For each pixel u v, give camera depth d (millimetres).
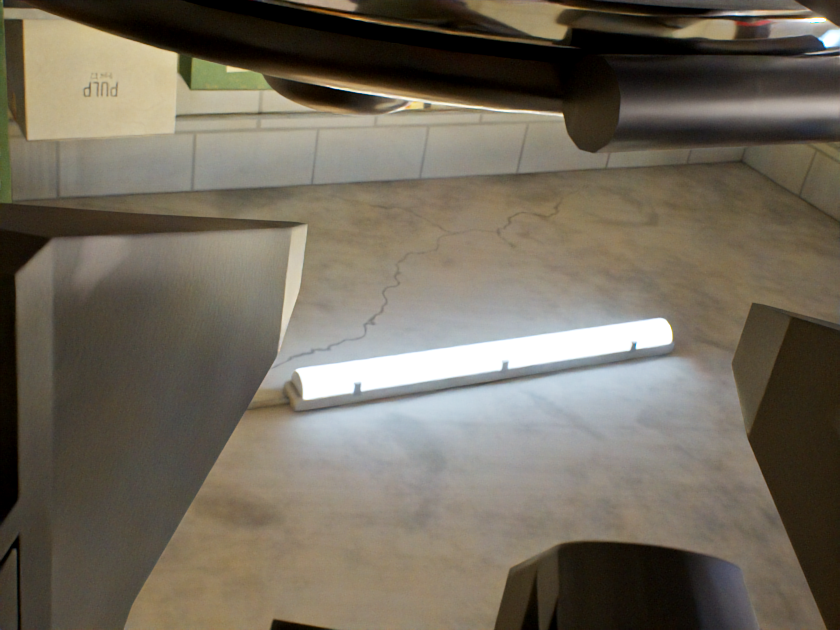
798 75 81
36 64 2794
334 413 2676
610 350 3068
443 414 2746
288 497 2377
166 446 102
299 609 2098
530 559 66
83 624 92
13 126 3259
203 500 2325
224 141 3604
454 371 2827
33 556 78
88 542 89
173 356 98
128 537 98
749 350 142
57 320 73
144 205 3506
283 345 2909
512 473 2578
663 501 2576
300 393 2644
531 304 3333
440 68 77
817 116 82
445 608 2161
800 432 124
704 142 79
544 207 4010
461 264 3495
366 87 79
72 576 87
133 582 102
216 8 77
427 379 2798
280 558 2210
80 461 83
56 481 80
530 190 4132
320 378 2651
